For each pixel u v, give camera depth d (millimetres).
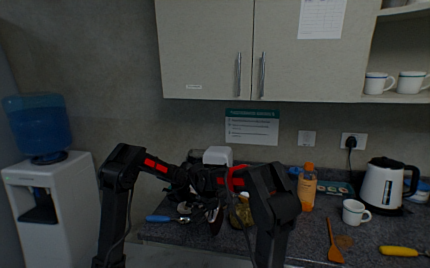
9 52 1612
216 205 807
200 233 1008
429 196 1260
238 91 1001
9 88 1638
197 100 1436
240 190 551
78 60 1525
